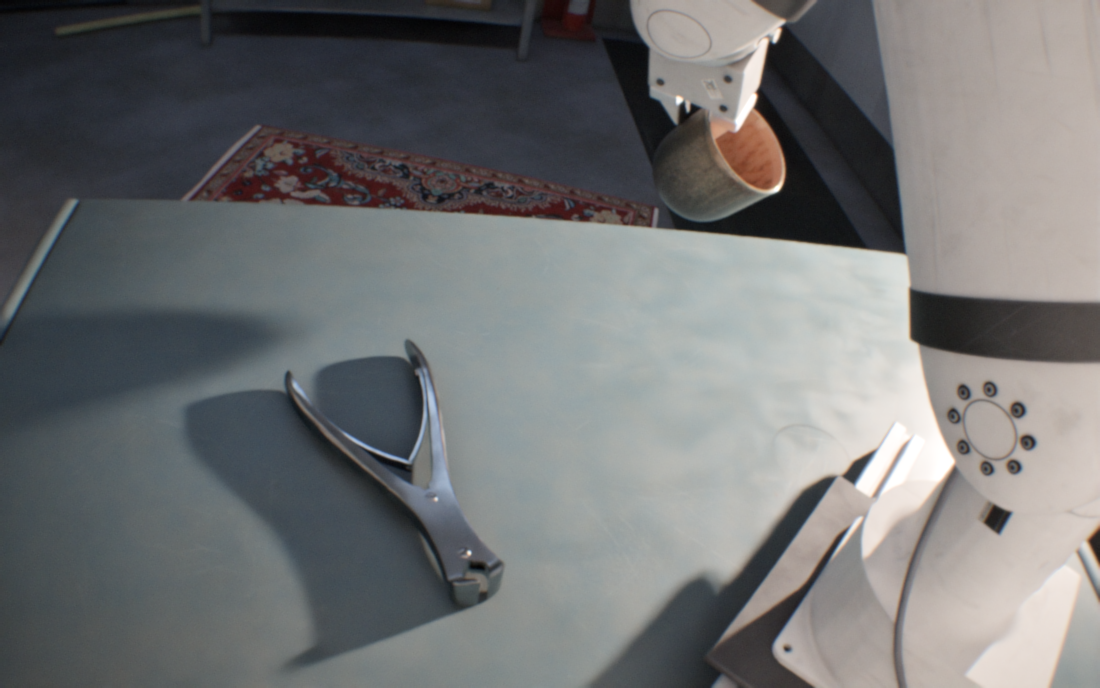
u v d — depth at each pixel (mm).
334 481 497
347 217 705
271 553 450
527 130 2984
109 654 376
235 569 436
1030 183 183
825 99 3497
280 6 3177
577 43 3757
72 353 528
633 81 3501
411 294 643
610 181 2804
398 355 590
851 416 626
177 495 464
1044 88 174
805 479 568
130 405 506
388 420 543
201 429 505
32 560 403
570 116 3134
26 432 468
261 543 453
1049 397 195
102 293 580
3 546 403
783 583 454
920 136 211
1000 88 182
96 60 2983
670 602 475
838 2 3345
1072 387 190
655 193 2797
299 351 575
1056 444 198
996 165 189
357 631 425
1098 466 197
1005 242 193
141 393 516
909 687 364
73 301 567
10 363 507
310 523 471
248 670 392
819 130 3515
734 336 675
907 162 222
